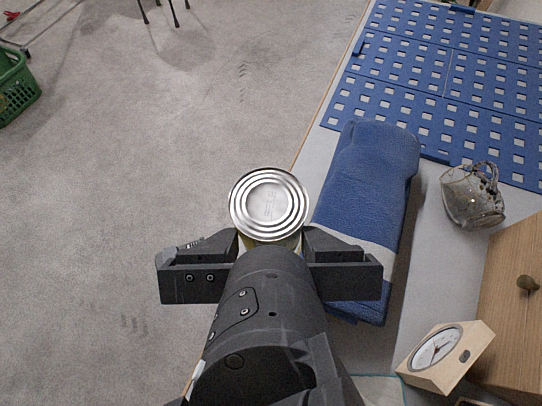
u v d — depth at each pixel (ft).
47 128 6.103
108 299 4.477
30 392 3.926
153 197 5.303
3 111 6.036
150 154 5.757
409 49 2.794
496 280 1.653
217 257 0.623
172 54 7.174
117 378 3.990
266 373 0.296
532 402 1.266
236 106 6.333
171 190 5.367
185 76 6.798
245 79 6.727
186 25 7.722
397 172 1.751
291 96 6.455
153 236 4.950
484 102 2.461
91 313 4.385
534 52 2.753
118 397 3.888
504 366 1.333
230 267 0.593
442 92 2.522
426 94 2.512
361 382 1.544
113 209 5.198
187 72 6.862
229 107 6.322
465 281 1.786
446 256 1.860
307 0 8.202
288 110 6.261
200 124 6.105
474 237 1.917
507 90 2.524
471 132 2.312
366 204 1.659
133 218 5.111
